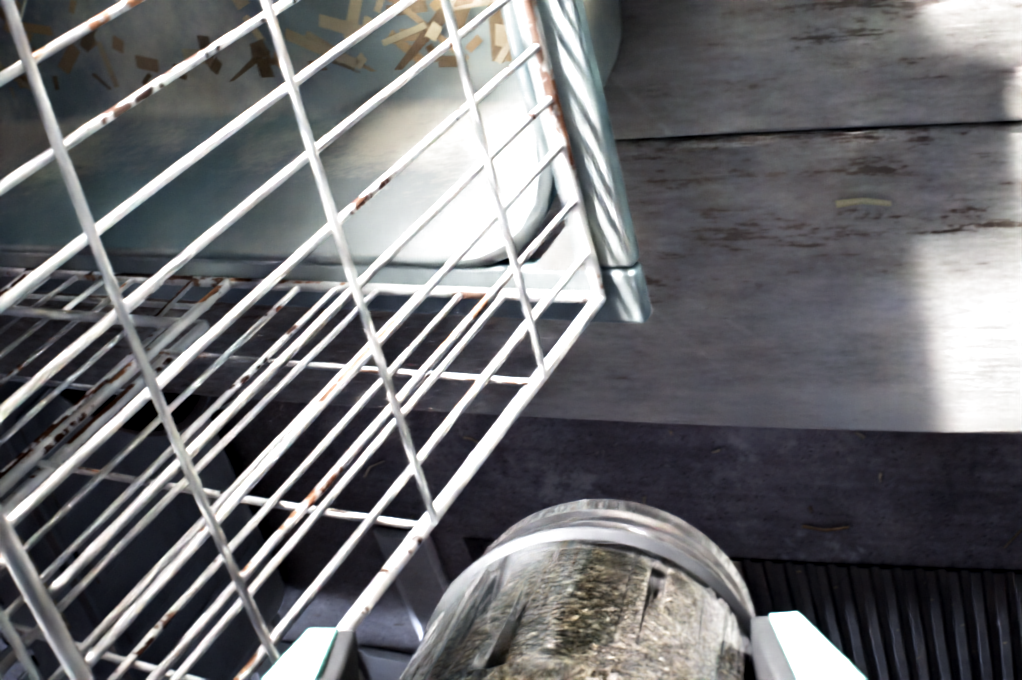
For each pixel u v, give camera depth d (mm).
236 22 473
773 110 412
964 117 388
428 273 383
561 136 337
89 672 198
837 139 407
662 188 440
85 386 392
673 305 461
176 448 217
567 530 154
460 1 431
